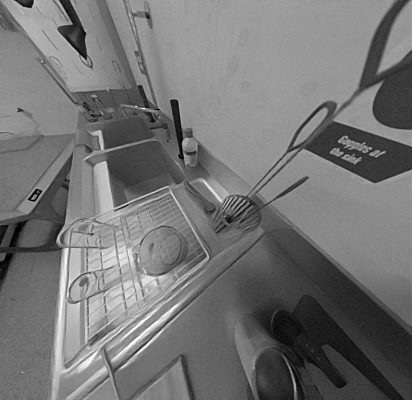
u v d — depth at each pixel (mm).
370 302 173
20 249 781
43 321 751
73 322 204
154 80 547
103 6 611
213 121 314
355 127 118
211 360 185
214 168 415
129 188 775
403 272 136
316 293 244
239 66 188
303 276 263
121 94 918
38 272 912
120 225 327
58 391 161
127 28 529
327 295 240
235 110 236
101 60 736
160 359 183
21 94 944
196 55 255
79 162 483
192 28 230
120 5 475
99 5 604
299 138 165
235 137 272
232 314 219
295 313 221
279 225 266
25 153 674
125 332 201
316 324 213
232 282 251
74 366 145
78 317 208
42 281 879
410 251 124
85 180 434
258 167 255
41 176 566
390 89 93
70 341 191
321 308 227
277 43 138
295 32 122
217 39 198
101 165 548
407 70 84
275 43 140
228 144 305
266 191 268
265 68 160
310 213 202
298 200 210
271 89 166
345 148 130
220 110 272
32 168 596
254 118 209
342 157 136
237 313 221
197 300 230
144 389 161
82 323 205
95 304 224
